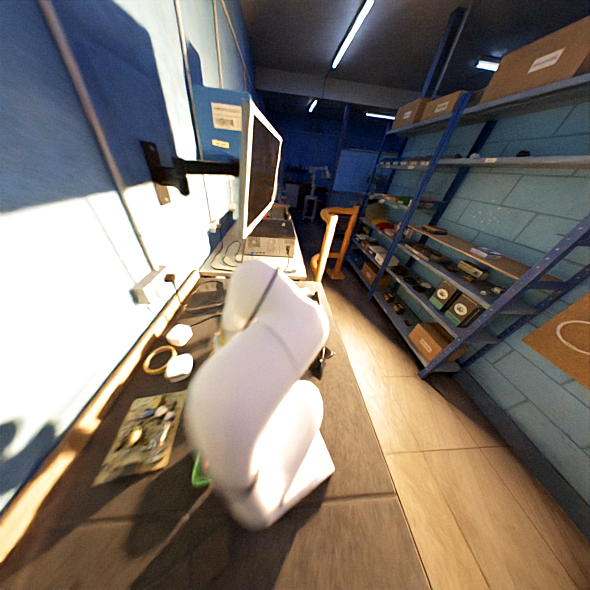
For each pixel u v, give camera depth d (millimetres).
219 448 117
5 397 291
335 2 1565
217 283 946
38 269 324
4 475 294
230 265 1072
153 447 388
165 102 657
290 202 5990
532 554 736
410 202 1571
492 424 1124
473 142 1321
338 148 3484
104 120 432
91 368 430
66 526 317
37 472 326
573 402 835
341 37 1972
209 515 333
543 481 909
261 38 2122
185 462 388
